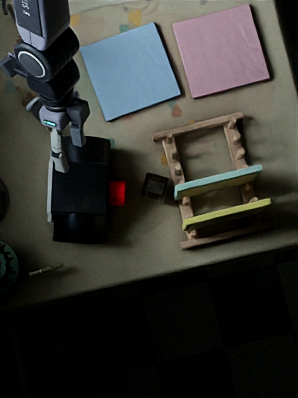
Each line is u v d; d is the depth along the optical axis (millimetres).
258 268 2322
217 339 2305
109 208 1454
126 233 1450
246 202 1441
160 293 2317
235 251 1447
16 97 1472
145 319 2310
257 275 2321
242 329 2307
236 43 1470
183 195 1387
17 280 1443
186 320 2310
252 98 1471
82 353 2302
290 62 1480
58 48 1149
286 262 2324
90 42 1481
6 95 1473
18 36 1482
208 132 1466
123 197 1400
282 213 1453
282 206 1454
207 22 1473
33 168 1461
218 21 1474
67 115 1249
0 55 1479
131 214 1453
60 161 1306
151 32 1472
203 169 1460
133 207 1454
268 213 1453
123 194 1399
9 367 2157
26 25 1108
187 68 1466
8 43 1481
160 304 2314
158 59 1468
